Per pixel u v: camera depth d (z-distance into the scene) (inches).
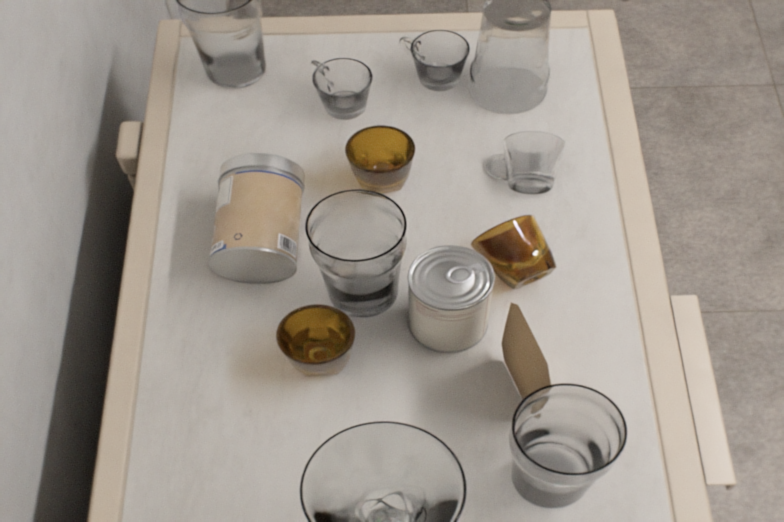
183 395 40.62
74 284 47.66
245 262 41.52
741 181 86.09
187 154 47.12
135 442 39.59
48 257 44.27
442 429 39.70
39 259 43.17
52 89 45.47
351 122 48.00
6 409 39.11
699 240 82.98
